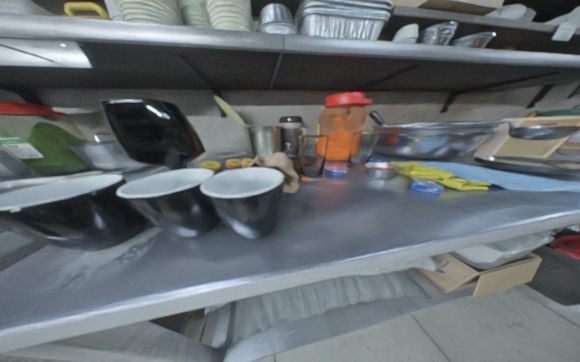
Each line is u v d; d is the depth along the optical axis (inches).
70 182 6.22
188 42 9.84
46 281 4.87
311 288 19.77
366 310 20.63
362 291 20.00
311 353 19.27
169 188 7.11
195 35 9.72
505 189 10.20
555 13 20.12
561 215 7.31
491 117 36.06
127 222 6.13
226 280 4.70
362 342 20.08
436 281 23.11
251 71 15.72
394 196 9.76
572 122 15.68
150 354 8.47
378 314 20.15
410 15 11.90
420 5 11.73
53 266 5.42
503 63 15.19
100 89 19.93
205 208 5.87
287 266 5.10
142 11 8.83
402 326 21.52
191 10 10.97
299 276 5.05
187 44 9.98
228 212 4.65
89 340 6.01
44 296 4.42
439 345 19.57
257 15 18.62
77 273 5.11
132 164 17.78
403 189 10.75
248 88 22.28
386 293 20.02
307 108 26.52
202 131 25.34
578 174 11.36
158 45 10.41
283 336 18.35
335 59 13.57
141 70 14.49
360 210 8.30
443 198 9.29
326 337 18.13
